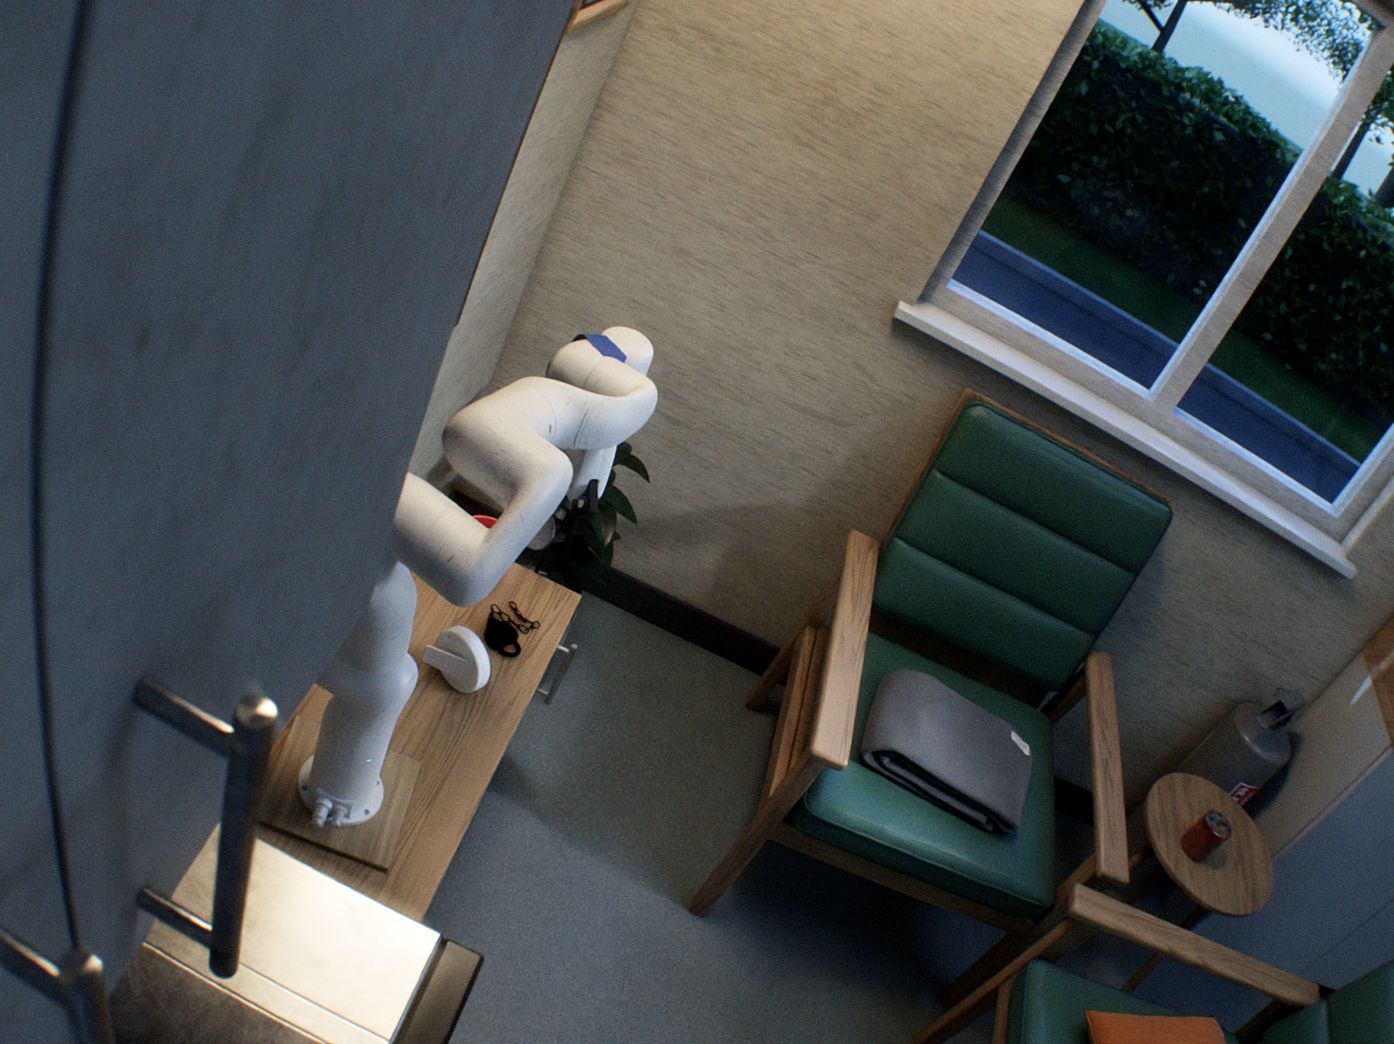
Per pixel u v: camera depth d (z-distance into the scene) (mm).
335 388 359
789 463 2529
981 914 2084
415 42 272
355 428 405
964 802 2060
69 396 190
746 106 2115
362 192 295
